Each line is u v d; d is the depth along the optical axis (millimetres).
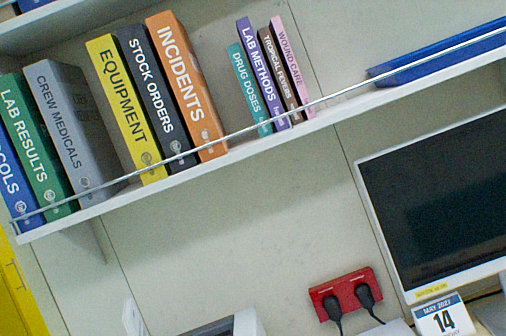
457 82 1404
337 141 1416
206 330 1308
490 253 1247
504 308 1297
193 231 1436
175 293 1451
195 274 1447
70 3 1113
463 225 1241
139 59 1141
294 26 1386
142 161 1162
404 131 1415
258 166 1420
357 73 1399
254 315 1280
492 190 1231
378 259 1447
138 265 1443
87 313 1455
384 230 1247
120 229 1433
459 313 1277
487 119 1215
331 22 1386
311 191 1428
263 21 1384
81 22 1268
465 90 1406
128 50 1139
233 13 1382
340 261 1447
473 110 1411
